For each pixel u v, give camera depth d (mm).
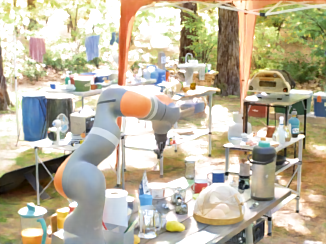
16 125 10069
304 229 5364
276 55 15504
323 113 10136
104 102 2841
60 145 5718
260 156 3640
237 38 13066
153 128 3270
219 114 11077
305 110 8316
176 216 3428
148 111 2910
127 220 3085
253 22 8874
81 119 6164
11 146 8558
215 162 7692
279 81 7747
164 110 3099
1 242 5060
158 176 7062
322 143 8740
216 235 3126
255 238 5032
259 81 7850
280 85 7750
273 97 8086
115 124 2800
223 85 13155
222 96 13104
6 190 6464
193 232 3184
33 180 6303
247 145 5293
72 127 6240
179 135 7638
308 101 10413
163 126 3237
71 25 28133
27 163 7630
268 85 8027
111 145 2759
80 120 6172
